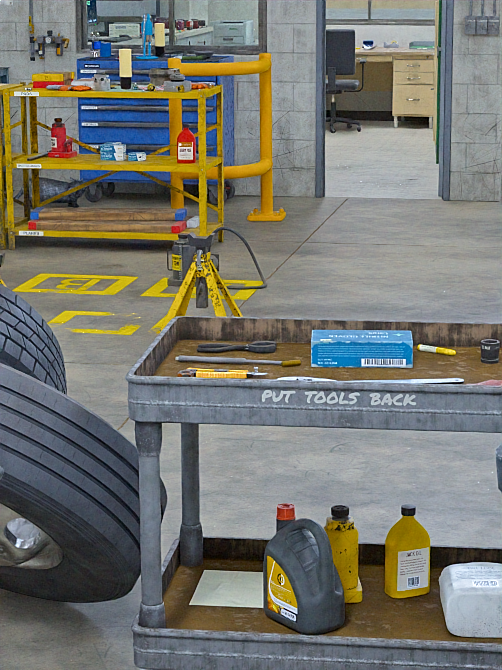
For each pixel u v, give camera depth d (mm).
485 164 11962
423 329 4338
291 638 3888
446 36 11874
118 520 4203
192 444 4430
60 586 4582
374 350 4131
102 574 4344
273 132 12208
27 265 9731
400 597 4268
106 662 4365
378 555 4487
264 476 5876
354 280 9256
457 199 12055
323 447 6208
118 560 4261
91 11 13647
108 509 4162
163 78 10126
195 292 8956
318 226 11024
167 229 10053
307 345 4372
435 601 4250
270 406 3774
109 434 4176
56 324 8223
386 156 14561
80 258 9939
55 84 10153
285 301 8726
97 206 11888
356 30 17292
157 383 3793
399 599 4264
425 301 8709
